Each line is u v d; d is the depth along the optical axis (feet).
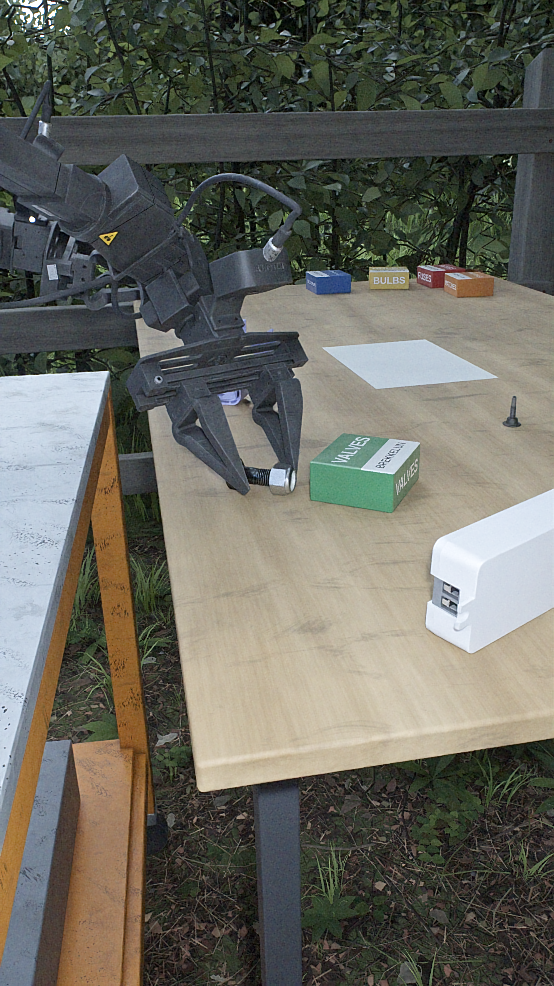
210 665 1.395
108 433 3.200
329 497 2.002
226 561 1.743
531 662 1.381
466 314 4.172
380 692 1.315
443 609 1.415
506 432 2.472
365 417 2.639
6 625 1.507
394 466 1.946
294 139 5.260
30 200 1.820
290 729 1.237
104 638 5.759
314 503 2.015
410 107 6.043
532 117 5.487
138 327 4.058
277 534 1.859
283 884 1.652
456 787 4.472
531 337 3.653
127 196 1.871
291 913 1.688
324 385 3.002
